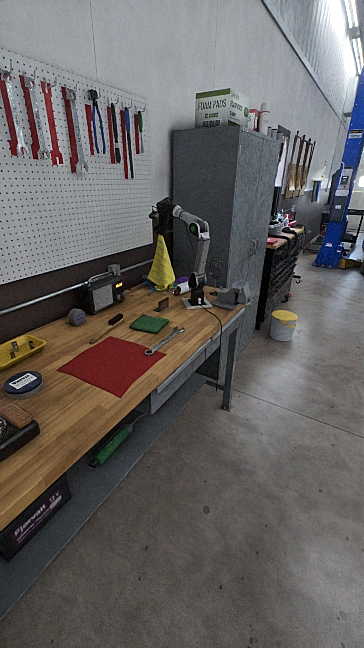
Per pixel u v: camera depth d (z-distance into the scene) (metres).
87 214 1.490
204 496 1.581
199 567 1.293
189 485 1.637
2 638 1.086
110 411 0.896
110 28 1.365
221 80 2.284
